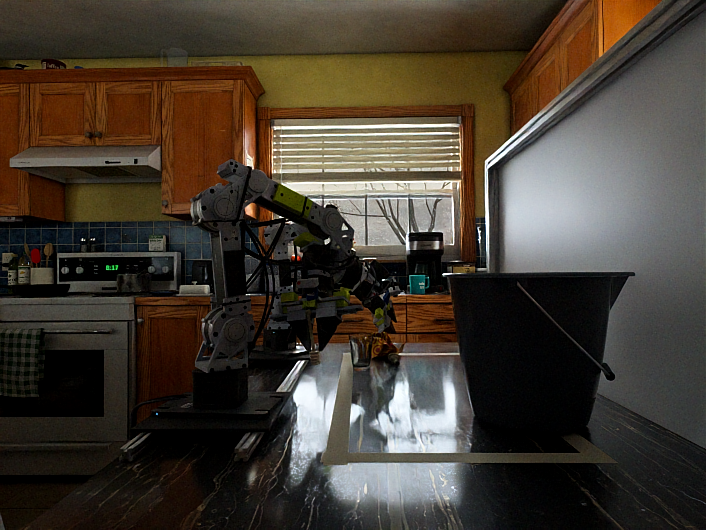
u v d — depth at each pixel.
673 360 0.769
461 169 2.872
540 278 0.718
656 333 0.812
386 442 0.738
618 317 0.933
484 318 0.771
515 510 0.524
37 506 2.010
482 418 0.818
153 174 2.802
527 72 2.558
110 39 2.695
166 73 2.577
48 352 2.214
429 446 0.719
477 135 2.875
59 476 2.283
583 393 0.749
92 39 2.693
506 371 0.755
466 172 2.852
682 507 0.528
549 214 1.271
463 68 2.886
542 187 1.319
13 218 2.629
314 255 0.953
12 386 2.140
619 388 0.932
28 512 1.960
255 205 2.848
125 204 2.908
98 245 2.897
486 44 2.795
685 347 0.740
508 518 0.508
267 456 0.686
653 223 0.818
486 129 2.874
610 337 0.964
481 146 2.873
